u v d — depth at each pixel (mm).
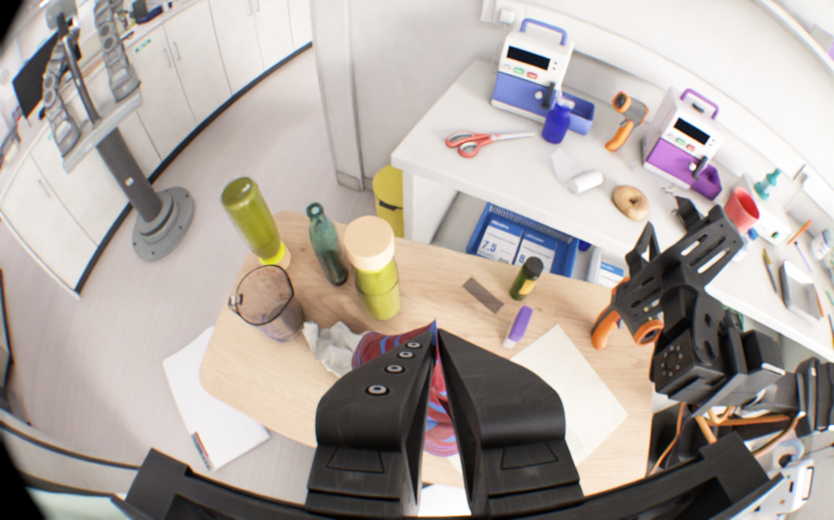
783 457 859
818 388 186
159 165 1661
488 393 73
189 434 907
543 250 1277
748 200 657
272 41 2188
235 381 437
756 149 717
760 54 535
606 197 687
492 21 818
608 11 702
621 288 328
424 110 1243
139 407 915
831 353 500
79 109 774
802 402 174
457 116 778
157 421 916
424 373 103
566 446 62
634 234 639
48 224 733
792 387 189
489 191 659
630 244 624
